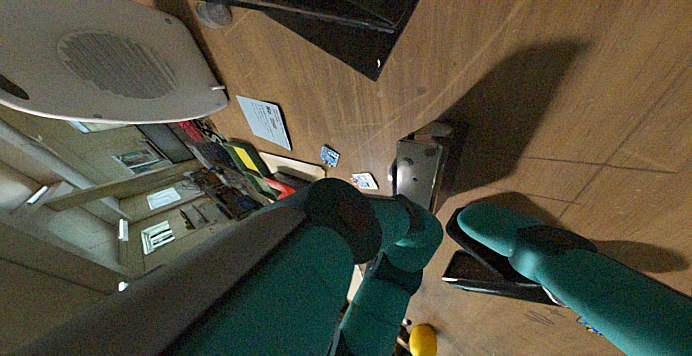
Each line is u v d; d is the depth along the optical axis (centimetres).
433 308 42.4
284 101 27.5
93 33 24.0
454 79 13.3
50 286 250.1
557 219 14.9
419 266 6.7
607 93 9.7
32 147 512.8
